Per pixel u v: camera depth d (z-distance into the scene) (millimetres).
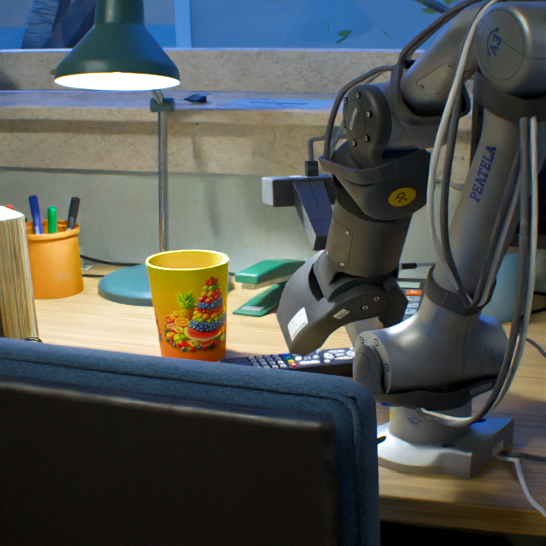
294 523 825
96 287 1524
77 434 859
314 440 785
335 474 801
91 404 840
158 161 1482
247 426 800
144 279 1483
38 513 913
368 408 803
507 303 1339
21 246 1260
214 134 1524
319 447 787
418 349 941
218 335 1235
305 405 809
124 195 1611
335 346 1283
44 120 1592
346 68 1557
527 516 898
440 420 907
